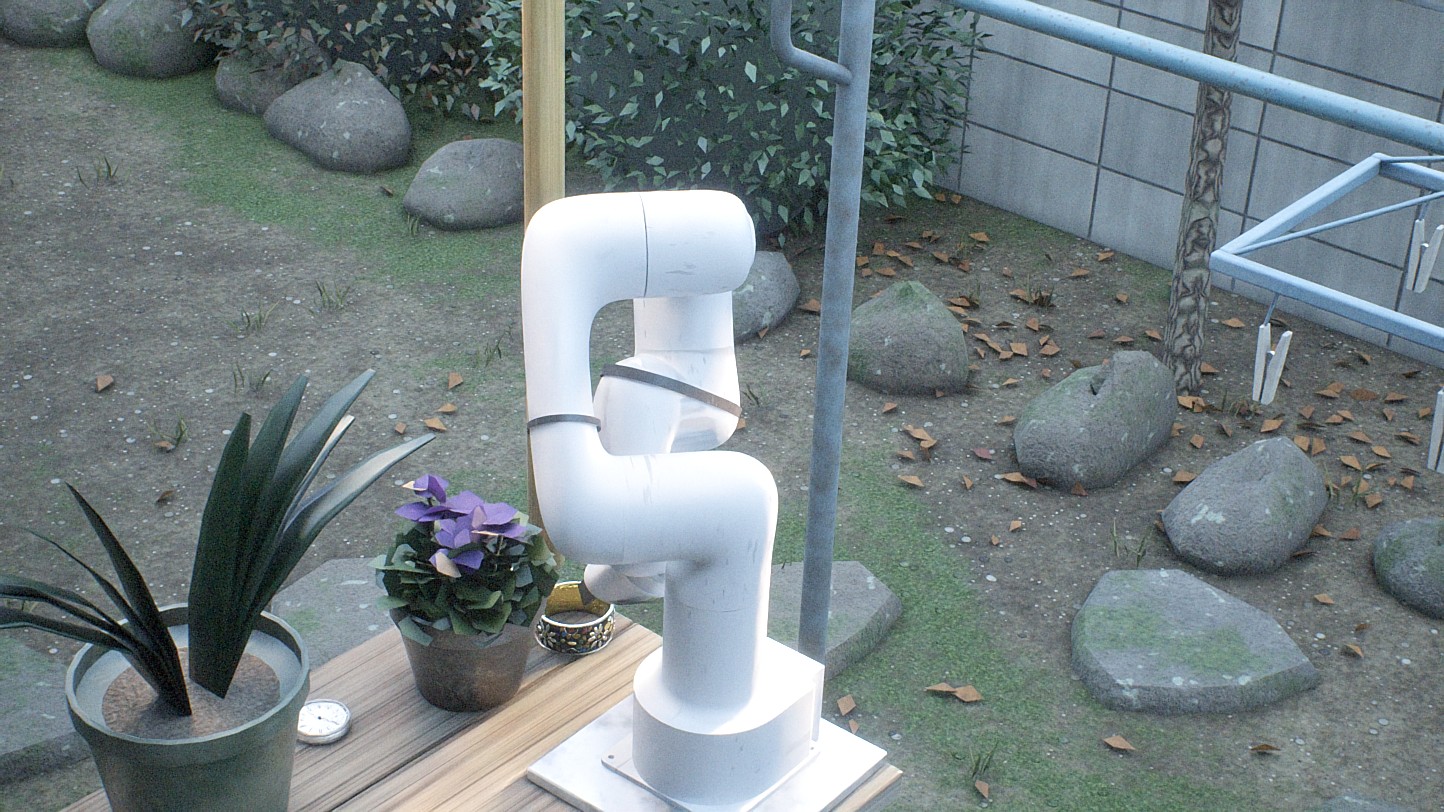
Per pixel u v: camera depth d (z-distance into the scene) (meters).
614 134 5.032
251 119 5.711
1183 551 4.048
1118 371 4.276
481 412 4.435
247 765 1.516
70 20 6.052
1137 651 3.740
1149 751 3.571
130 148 5.507
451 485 4.185
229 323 4.628
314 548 3.974
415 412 4.422
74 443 4.254
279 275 4.930
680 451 1.693
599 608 1.889
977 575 4.000
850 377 4.630
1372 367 4.790
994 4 2.126
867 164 5.163
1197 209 4.462
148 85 5.879
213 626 1.538
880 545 4.072
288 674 1.579
